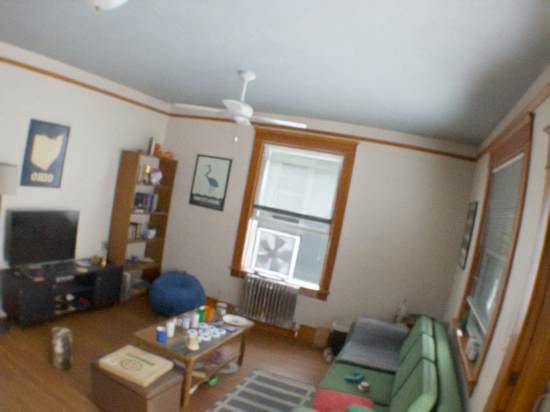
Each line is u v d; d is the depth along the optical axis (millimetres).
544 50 1367
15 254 2981
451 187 4056
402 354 3034
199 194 4999
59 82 3303
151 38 2405
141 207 4716
